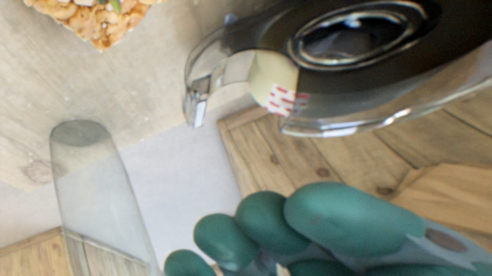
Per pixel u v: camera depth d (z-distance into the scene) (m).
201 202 3.148
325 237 0.105
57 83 0.208
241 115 1.898
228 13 0.184
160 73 0.215
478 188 1.448
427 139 1.546
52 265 3.094
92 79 0.210
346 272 0.115
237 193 3.079
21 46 0.180
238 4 0.180
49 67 0.196
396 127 1.591
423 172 1.504
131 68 0.207
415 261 0.101
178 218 3.472
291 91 0.161
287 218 0.112
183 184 2.710
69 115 0.237
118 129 0.263
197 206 3.230
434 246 0.100
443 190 1.469
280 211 0.116
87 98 0.225
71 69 0.200
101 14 0.156
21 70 0.194
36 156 0.278
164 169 2.417
